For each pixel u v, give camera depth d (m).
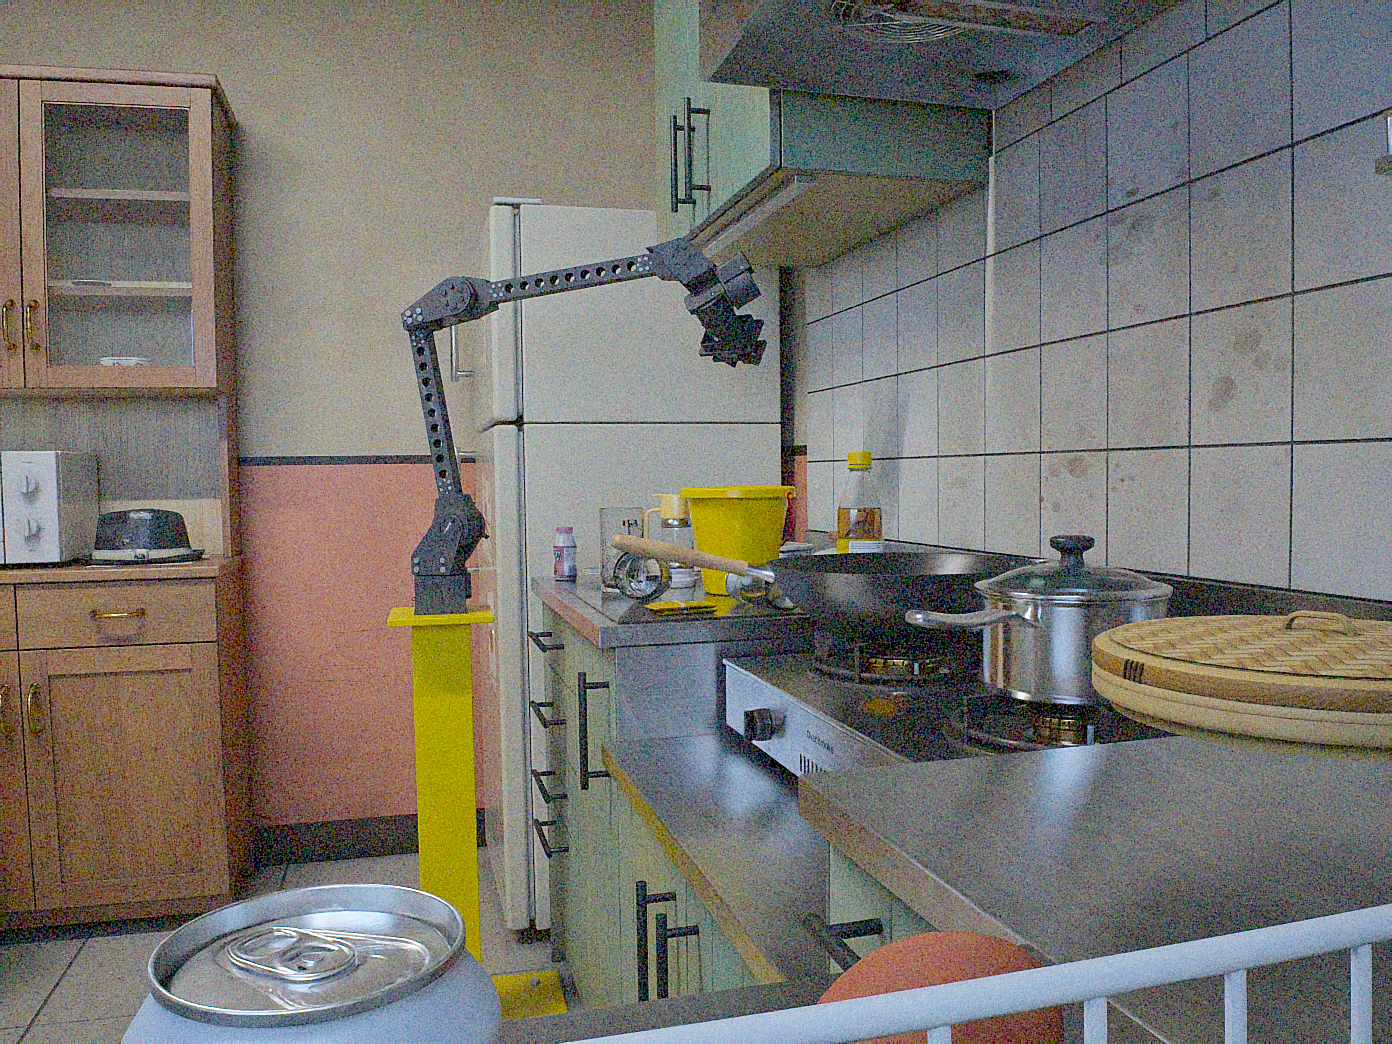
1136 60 1.270
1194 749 0.773
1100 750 0.777
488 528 2.446
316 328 2.789
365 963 0.190
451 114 2.853
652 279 2.323
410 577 2.886
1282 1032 0.377
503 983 2.126
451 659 1.848
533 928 2.423
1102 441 1.363
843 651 1.444
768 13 1.340
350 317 2.811
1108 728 0.903
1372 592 0.976
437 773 1.852
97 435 2.631
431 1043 0.173
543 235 2.255
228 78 2.698
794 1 1.305
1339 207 0.997
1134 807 0.643
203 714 2.358
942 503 1.775
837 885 0.725
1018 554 1.559
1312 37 1.016
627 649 1.472
